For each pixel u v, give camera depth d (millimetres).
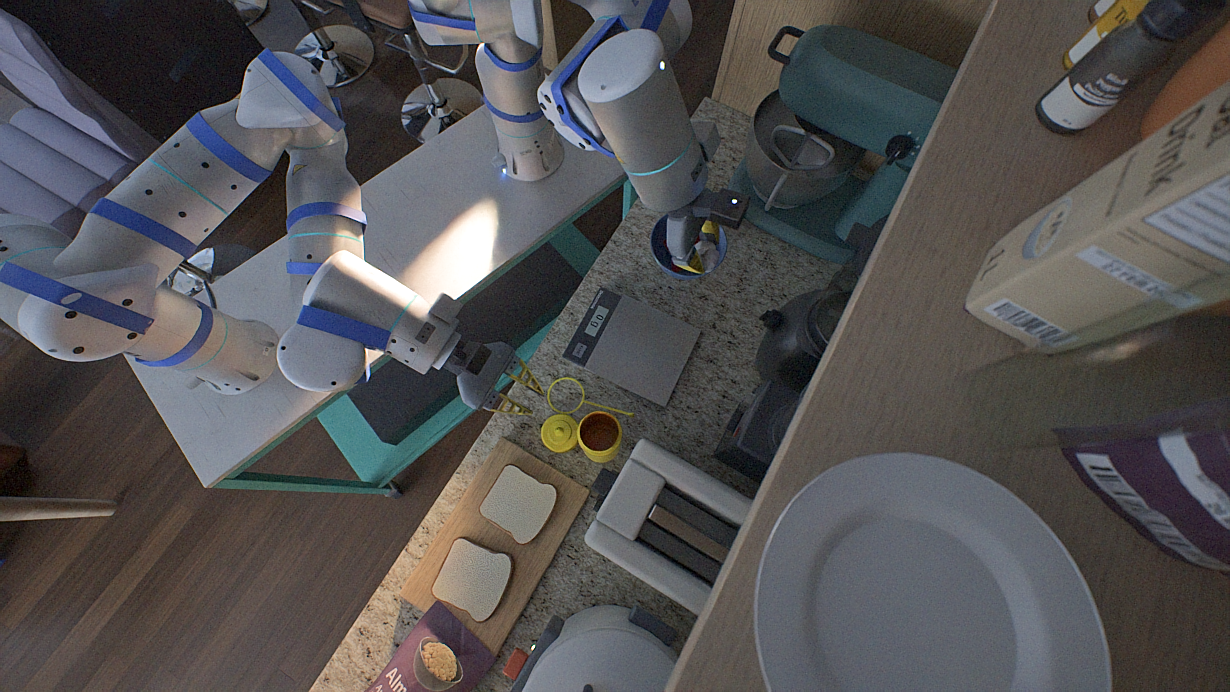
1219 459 246
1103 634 276
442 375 1532
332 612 1615
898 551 303
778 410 711
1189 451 256
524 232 1077
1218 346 350
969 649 287
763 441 702
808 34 729
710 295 969
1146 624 295
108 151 1342
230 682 1554
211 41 1803
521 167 1091
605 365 905
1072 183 391
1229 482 245
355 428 1581
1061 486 320
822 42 708
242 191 696
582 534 834
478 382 744
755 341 940
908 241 375
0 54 1179
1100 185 280
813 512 298
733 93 1078
